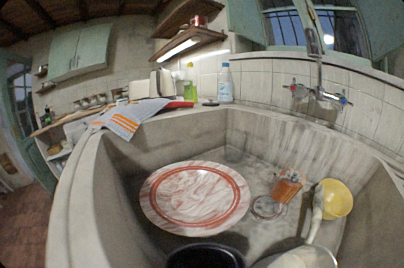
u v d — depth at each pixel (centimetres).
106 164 17.5
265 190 26.3
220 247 9.0
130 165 28.6
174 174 29.4
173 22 50.0
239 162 38.8
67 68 45.1
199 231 14.2
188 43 47.2
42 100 41.0
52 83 45.8
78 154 12.5
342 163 16.1
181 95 93.2
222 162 39.1
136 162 29.5
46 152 49.9
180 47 53.2
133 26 80.9
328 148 19.7
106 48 66.7
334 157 18.3
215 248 9.7
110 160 22.3
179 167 31.3
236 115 42.2
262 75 40.2
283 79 34.3
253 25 33.1
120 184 21.6
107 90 110.0
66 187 5.9
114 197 12.8
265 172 33.1
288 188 19.3
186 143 37.7
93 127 25.4
